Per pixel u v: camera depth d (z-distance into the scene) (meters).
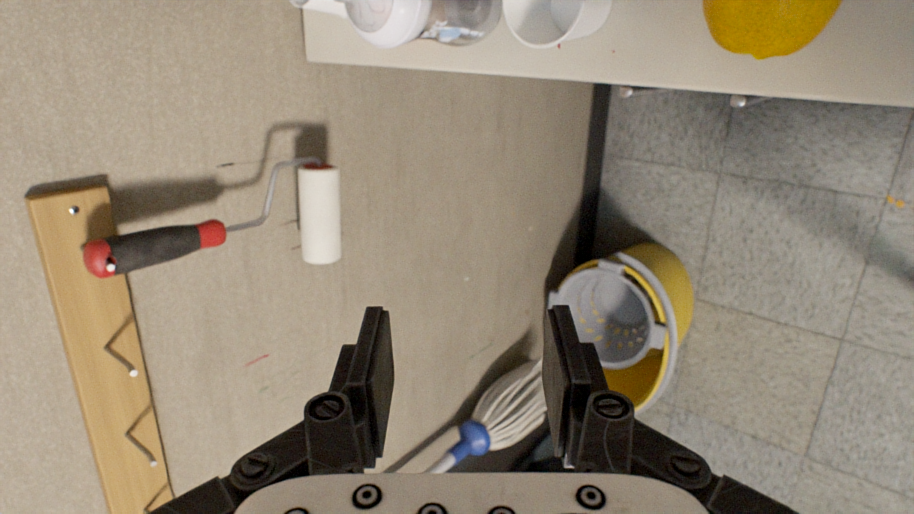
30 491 0.527
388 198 0.821
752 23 0.304
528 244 1.199
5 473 0.506
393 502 0.111
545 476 0.117
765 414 1.323
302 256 0.661
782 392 1.285
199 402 0.650
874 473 1.213
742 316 1.294
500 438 1.117
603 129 1.353
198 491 0.132
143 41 0.510
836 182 1.109
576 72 0.443
